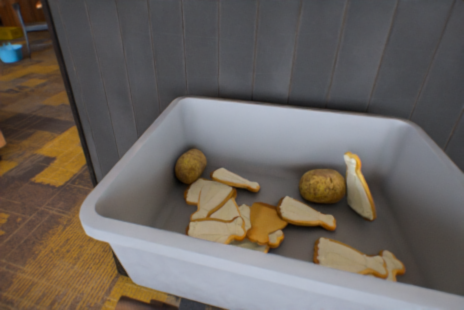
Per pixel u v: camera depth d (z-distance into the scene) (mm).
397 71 545
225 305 336
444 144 584
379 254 413
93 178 970
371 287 227
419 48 516
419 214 409
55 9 704
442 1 475
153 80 719
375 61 549
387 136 510
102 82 772
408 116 578
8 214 1538
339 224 470
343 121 520
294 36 571
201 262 259
